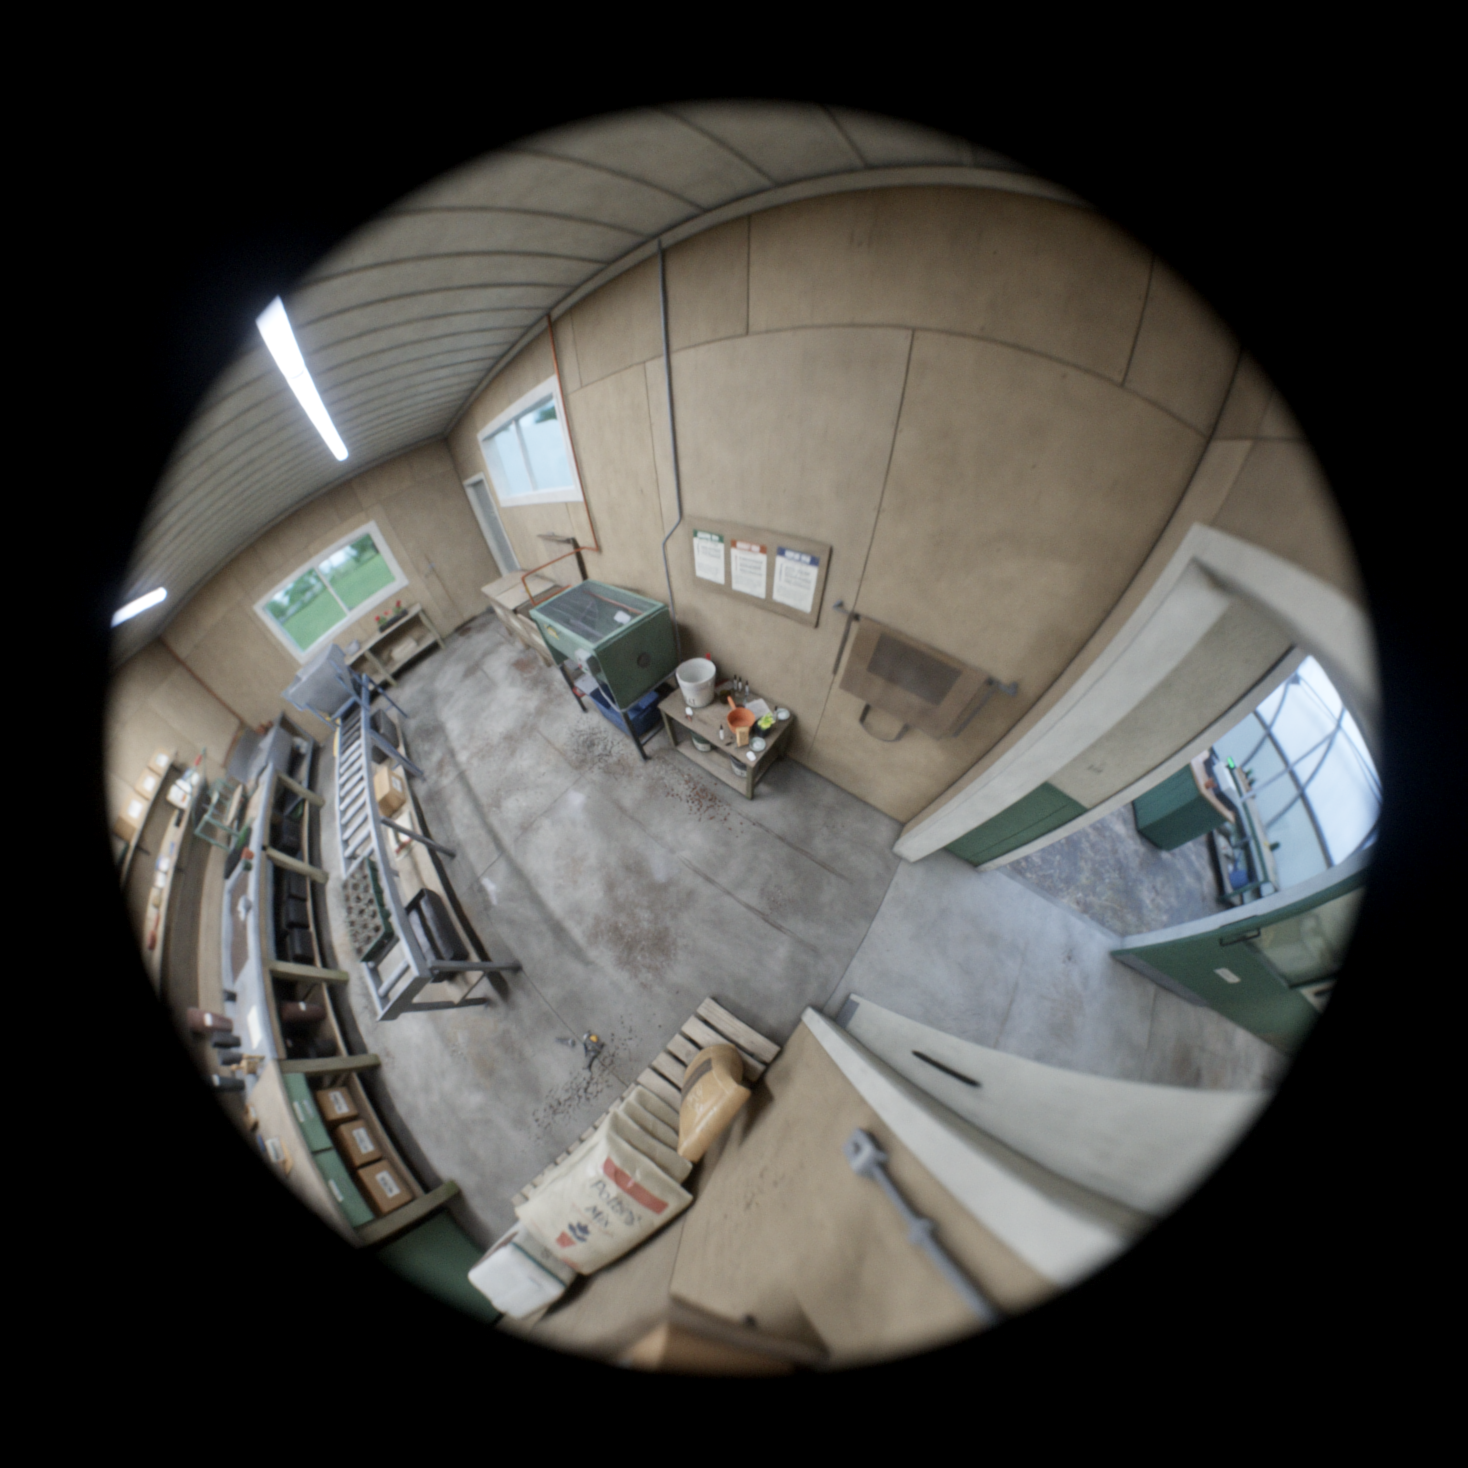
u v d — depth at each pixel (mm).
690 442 1050
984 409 455
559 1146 714
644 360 793
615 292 526
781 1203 292
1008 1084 303
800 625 1478
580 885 1742
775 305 469
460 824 1919
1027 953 1361
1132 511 353
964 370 402
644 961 1489
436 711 2706
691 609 1897
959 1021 1185
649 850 1918
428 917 1152
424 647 3194
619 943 1542
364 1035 733
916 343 409
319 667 1198
